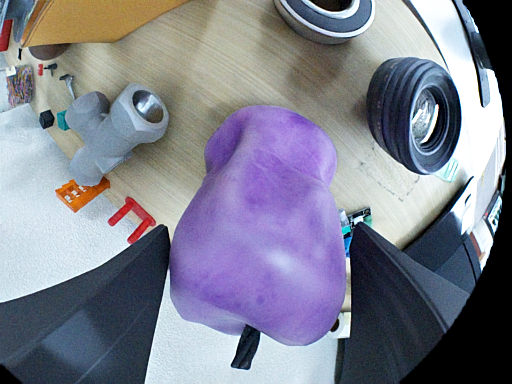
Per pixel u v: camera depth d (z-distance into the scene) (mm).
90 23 83
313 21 69
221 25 106
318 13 66
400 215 106
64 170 246
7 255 102
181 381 100
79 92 174
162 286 53
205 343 162
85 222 214
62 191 172
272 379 121
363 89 90
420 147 51
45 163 229
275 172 63
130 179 196
